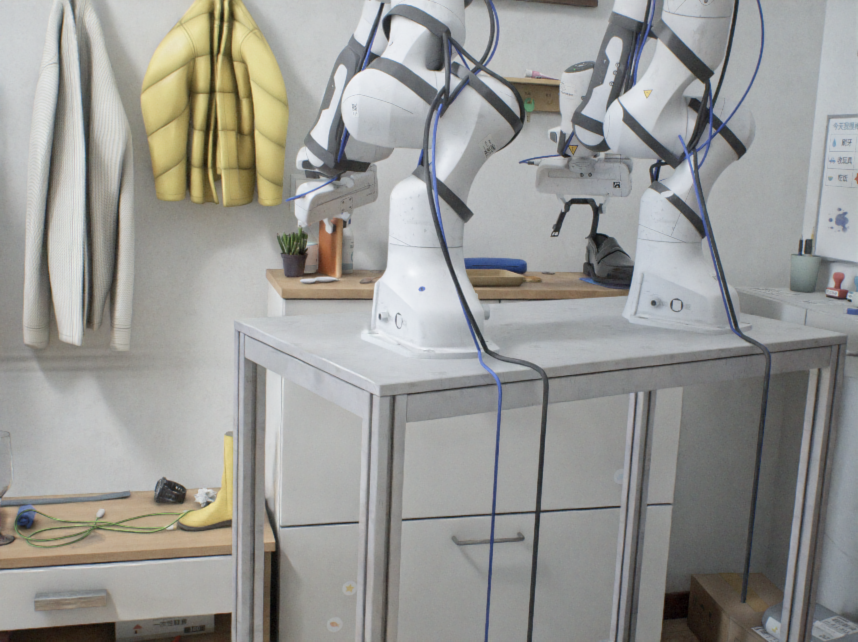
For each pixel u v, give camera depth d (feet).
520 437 6.942
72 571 6.117
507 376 4.184
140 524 6.657
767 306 7.609
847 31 7.867
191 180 6.809
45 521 6.632
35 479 7.112
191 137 6.770
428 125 4.260
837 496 8.009
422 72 4.515
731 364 4.976
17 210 6.758
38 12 6.572
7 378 6.937
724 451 8.627
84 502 7.007
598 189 6.727
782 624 5.797
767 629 7.308
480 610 7.106
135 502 7.052
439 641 7.063
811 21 8.102
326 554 6.713
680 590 8.767
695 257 5.510
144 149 6.906
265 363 4.794
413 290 4.498
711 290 5.360
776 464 8.798
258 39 6.587
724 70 5.286
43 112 6.249
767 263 8.402
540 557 7.158
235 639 5.359
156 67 6.479
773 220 8.342
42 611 6.112
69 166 6.363
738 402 8.575
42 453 7.093
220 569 6.368
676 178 5.508
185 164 6.758
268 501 7.264
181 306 7.167
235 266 7.219
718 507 8.716
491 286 6.820
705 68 5.209
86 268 6.494
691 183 5.418
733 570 8.881
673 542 8.656
